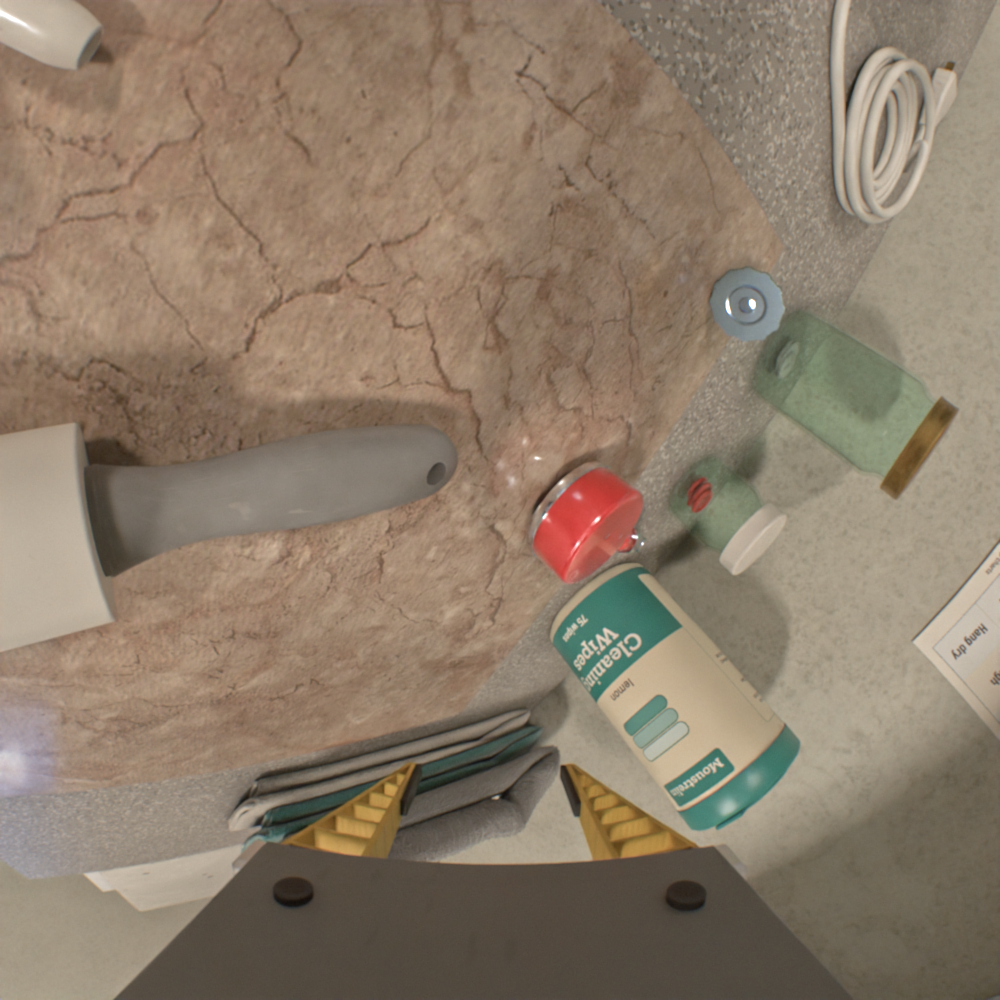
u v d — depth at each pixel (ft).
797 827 1.018
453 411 0.568
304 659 0.750
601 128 0.395
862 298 0.964
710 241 0.583
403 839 1.027
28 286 0.240
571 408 0.678
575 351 0.604
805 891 0.946
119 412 0.351
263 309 0.371
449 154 0.354
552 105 0.357
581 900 0.175
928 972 0.585
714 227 0.568
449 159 0.358
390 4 0.237
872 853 0.831
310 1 0.212
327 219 0.346
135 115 0.211
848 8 0.341
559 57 0.322
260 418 0.439
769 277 0.582
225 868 2.154
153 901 2.121
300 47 0.236
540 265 0.486
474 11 0.265
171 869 1.780
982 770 0.662
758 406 1.048
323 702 0.882
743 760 0.815
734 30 0.355
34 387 0.288
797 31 0.376
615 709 1.035
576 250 0.494
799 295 0.820
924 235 0.800
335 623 0.727
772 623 1.173
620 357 0.657
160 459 0.403
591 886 0.186
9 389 0.274
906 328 0.880
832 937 0.836
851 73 0.458
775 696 1.142
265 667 0.709
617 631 1.063
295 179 0.309
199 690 0.659
